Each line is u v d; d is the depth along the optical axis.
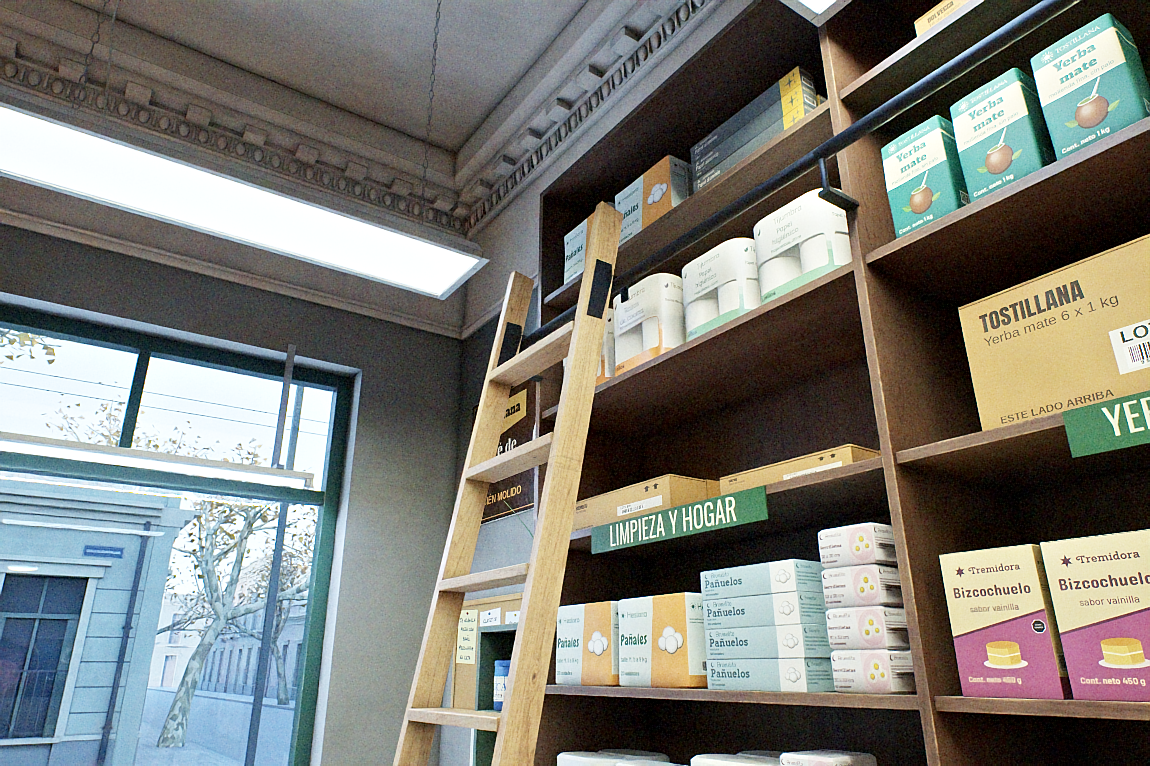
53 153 1.777
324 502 3.013
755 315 1.445
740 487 1.465
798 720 1.590
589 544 1.868
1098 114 1.013
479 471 1.740
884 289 1.269
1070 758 1.172
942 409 1.262
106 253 2.716
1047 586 0.968
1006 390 1.101
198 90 2.940
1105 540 0.906
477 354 3.314
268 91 3.089
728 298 1.544
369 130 3.316
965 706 0.985
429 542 3.094
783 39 1.710
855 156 1.349
